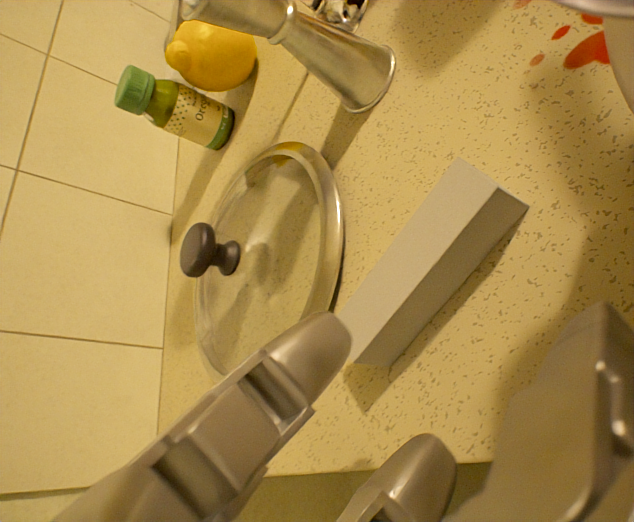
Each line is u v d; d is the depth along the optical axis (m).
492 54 0.207
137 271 0.441
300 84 0.340
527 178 0.179
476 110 0.207
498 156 0.192
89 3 0.525
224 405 0.114
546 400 0.062
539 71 0.186
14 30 0.450
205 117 0.398
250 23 0.217
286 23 0.225
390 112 0.253
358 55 0.247
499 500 0.052
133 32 0.554
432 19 0.243
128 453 0.375
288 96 0.350
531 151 0.181
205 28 0.361
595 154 0.161
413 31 0.253
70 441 0.351
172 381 0.397
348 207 0.263
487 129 0.200
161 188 0.496
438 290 0.187
